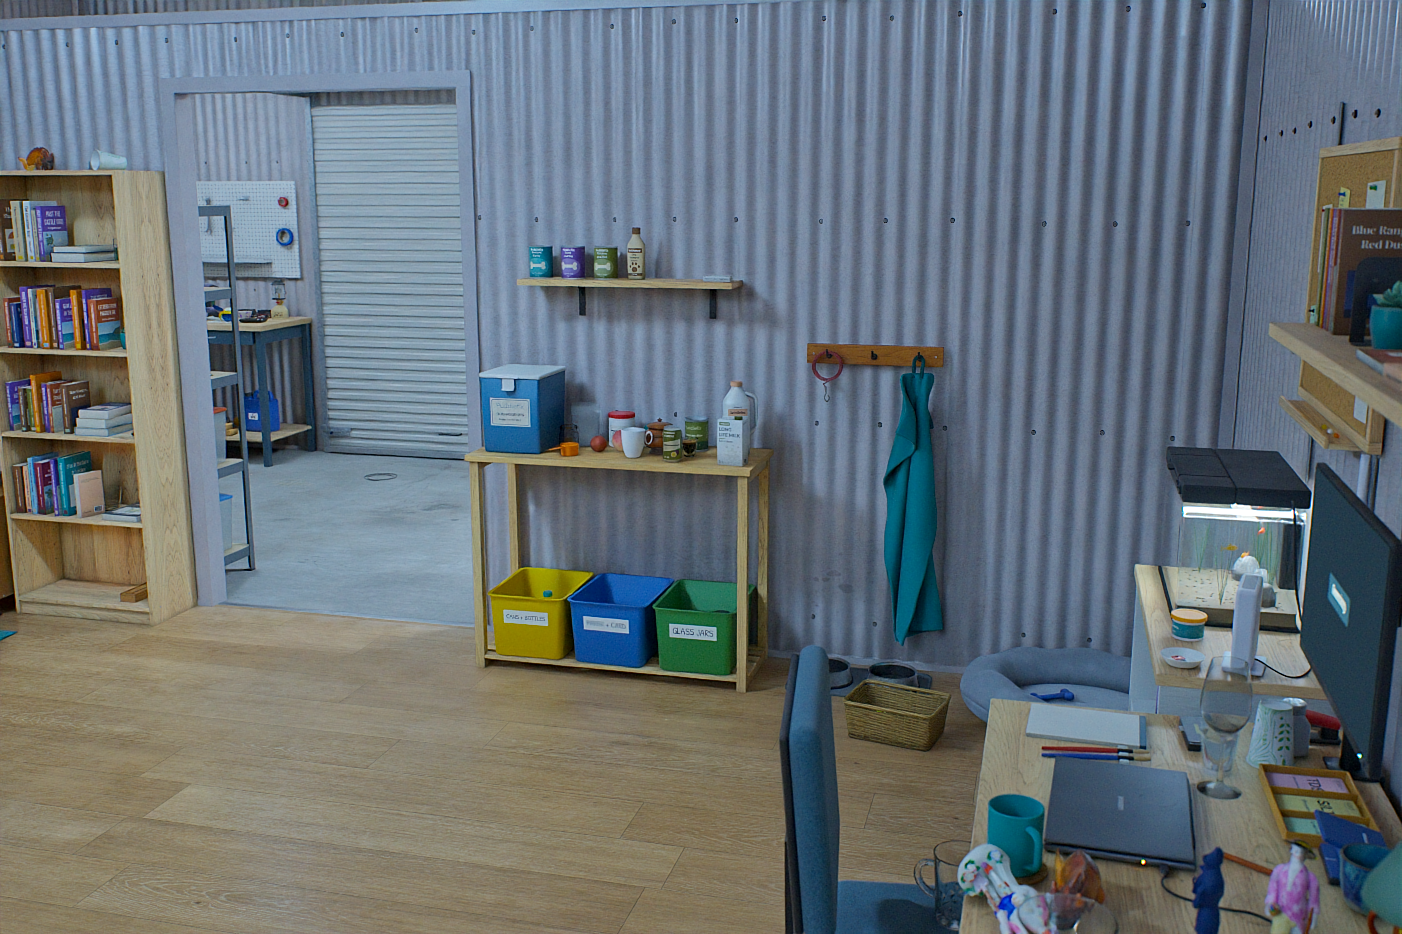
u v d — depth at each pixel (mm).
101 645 5181
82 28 5312
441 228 8461
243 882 3409
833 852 2128
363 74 5020
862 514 4863
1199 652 2684
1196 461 3098
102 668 4932
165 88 5245
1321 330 2212
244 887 3385
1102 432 4592
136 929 3193
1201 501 2853
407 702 4603
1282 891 1677
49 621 5469
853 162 4622
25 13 8369
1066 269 4525
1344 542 1966
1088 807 2136
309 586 5948
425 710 4533
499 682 4789
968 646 4849
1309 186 3375
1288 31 3798
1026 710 2592
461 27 4891
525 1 4808
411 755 4173
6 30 5380
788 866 2225
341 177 8567
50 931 3185
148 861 3516
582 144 4858
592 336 5003
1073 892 1790
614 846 3595
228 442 9207
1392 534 1745
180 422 5501
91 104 5361
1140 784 2218
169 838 3641
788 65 4616
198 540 5615
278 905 3300
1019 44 4411
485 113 4932
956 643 4875
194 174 5394
